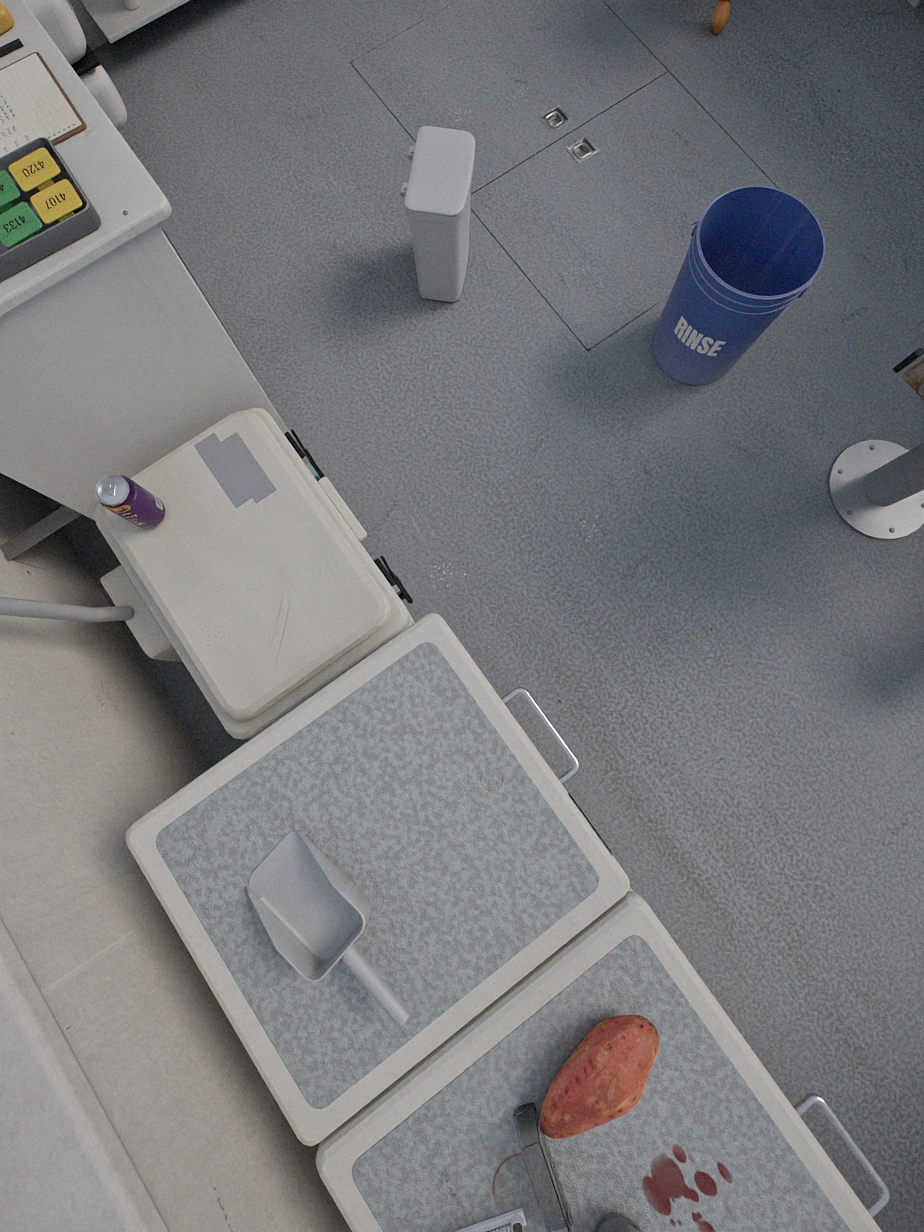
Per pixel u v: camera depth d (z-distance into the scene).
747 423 1.561
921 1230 1.241
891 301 1.627
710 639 1.460
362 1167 0.718
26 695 0.967
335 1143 0.726
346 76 1.752
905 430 1.560
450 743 0.807
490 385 1.578
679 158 1.706
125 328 0.874
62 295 0.775
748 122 1.729
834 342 1.604
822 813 1.388
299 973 0.702
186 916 0.768
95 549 1.494
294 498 1.035
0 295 0.724
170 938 0.910
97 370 0.904
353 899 0.728
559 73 1.757
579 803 1.390
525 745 0.808
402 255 1.647
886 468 1.442
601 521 1.512
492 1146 0.722
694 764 1.407
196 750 1.394
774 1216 0.710
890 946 1.338
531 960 0.760
